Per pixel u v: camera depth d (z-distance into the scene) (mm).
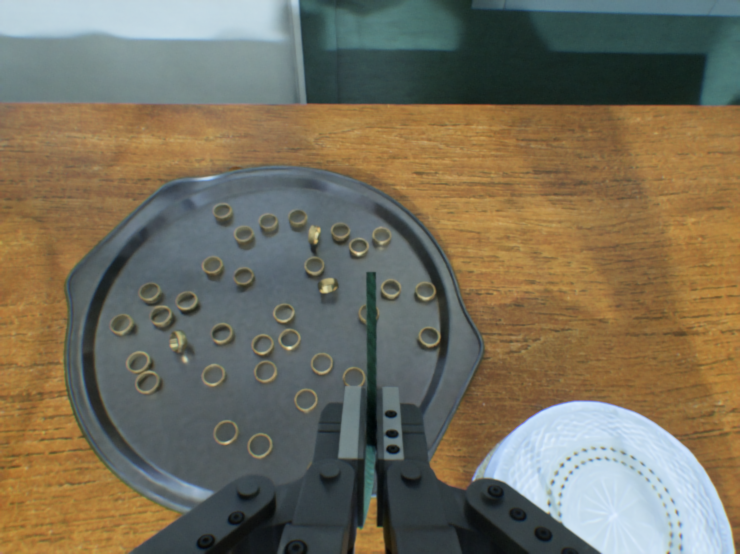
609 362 517
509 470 386
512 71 1106
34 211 586
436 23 1012
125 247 551
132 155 634
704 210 622
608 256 583
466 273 564
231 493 120
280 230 584
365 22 1009
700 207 624
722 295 562
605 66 1098
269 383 492
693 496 379
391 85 1133
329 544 100
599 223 606
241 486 120
